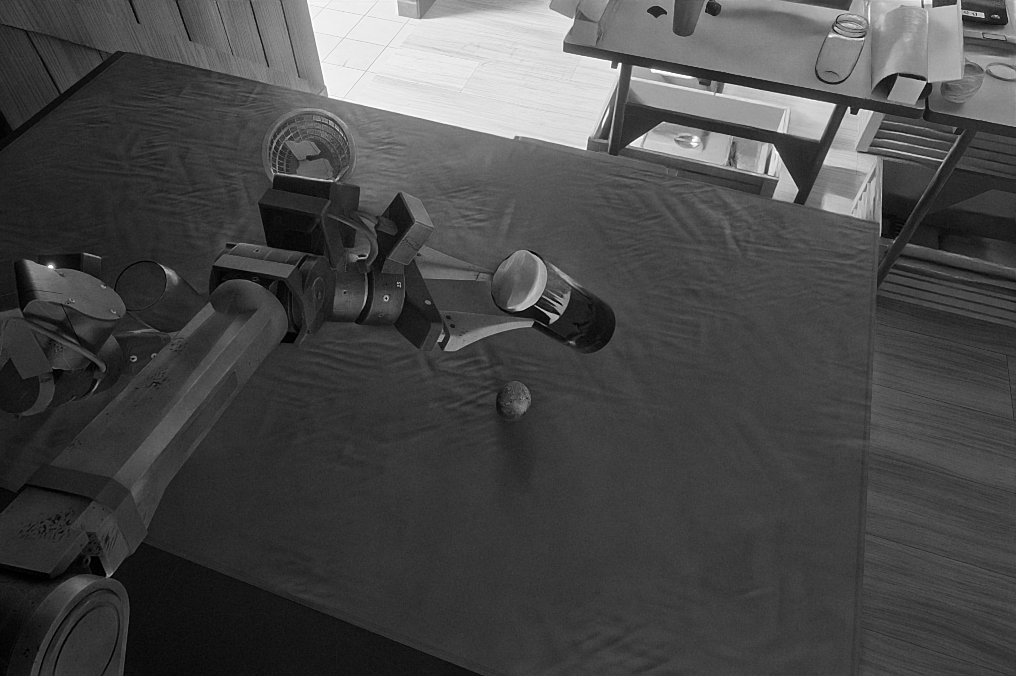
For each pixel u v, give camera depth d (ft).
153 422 1.239
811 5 5.796
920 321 6.908
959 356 6.651
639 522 2.664
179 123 4.152
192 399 1.310
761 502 2.718
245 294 1.537
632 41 5.428
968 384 6.455
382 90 9.220
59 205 3.708
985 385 6.450
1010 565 5.425
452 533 2.630
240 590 2.497
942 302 6.905
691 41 5.436
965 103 4.967
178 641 2.390
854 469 2.809
